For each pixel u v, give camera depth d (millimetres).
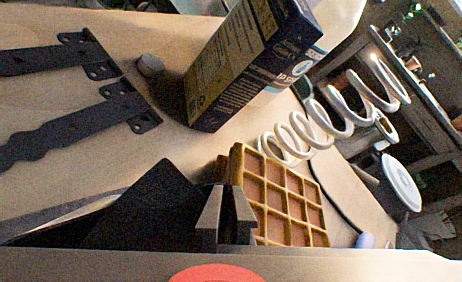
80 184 241
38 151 229
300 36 260
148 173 144
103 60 322
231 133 422
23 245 174
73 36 320
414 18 2410
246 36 293
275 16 262
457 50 2210
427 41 2420
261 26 276
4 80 245
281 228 299
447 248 2350
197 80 368
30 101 250
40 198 216
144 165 293
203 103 343
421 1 2362
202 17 566
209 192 138
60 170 236
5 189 204
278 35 254
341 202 534
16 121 234
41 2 1244
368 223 562
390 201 1736
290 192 335
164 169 143
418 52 2349
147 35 415
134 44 385
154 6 1297
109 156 272
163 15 474
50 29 306
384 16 2546
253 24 288
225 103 333
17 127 232
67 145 246
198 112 350
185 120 371
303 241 312
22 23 287
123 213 138
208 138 382
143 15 435
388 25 2248
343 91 2883
